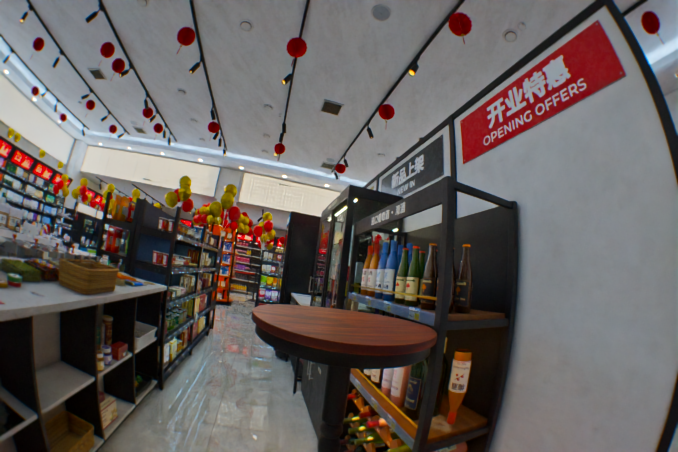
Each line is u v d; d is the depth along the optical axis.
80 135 5.108
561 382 0.515
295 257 3.528
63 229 4.278
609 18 0.380
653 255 0.317
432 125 4.292
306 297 3.064
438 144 1.474
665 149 0.281
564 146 0.654
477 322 0.721
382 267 1.272
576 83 0.578
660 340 0.243
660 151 0.298
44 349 0.601
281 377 2.624
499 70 2.689
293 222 3.600
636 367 0.291
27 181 3.286
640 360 0.286
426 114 4.026
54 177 4.323
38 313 0.434
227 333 3.911
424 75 3.178
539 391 0.582
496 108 1.004
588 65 0.514
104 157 5.983
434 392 0.637
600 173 0.512
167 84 3.724
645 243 0.347
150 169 6.444
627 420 0.252
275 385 2.380
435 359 0.654
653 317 0.283
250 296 9.448
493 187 1.006
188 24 2.519
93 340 0.814
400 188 1.906
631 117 0.385
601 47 0.445
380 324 0.680
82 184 4.290
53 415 0.539
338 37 2.787
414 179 1.716
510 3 1.750
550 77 0.692
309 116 4.618
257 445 1.326
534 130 0.792
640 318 0.323
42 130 3.726
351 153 5.874
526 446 0.536
